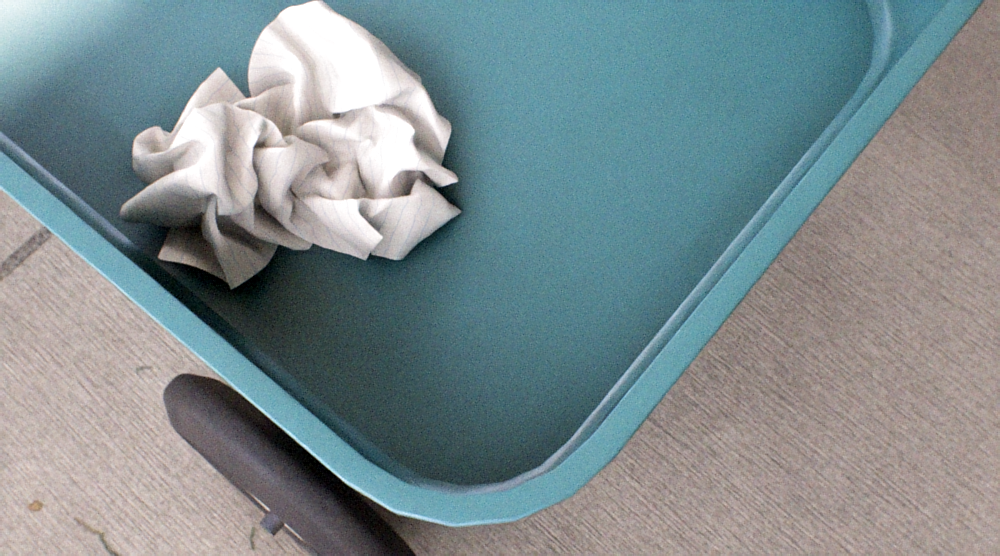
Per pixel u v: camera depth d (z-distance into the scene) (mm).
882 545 763
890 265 829
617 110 593
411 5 618
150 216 550
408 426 540
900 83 480
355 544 603
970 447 783
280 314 561
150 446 797
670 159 583
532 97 597
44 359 821
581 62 603
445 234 573
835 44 603
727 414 795
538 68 603
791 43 604
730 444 788
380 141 565
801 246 835
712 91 596
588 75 601
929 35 487
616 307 558
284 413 439
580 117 593
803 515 771
